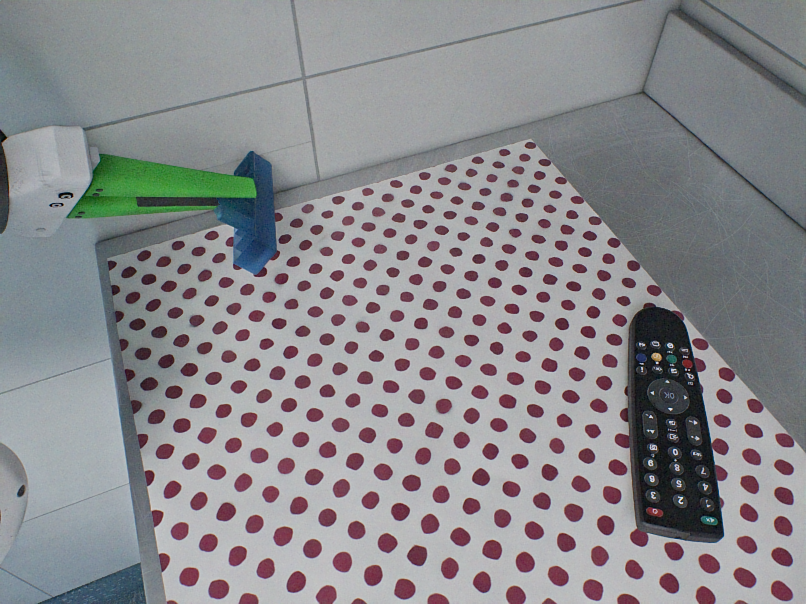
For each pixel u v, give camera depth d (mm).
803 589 403
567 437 472
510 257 589
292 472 456
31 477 844
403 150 680
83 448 843
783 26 579
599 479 451
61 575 1080
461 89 650
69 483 889
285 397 496
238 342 530
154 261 590
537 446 468
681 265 581
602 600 400
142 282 574
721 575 409
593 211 627
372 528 430
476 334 533
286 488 449
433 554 419
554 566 413
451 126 682
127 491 966
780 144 603
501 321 541
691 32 662
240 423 482
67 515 948
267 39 529
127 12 471
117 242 607
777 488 446
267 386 502
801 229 609
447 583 407
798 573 409
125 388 504
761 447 465
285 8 516
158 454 467
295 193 649
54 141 367
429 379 505
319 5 526
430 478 453
